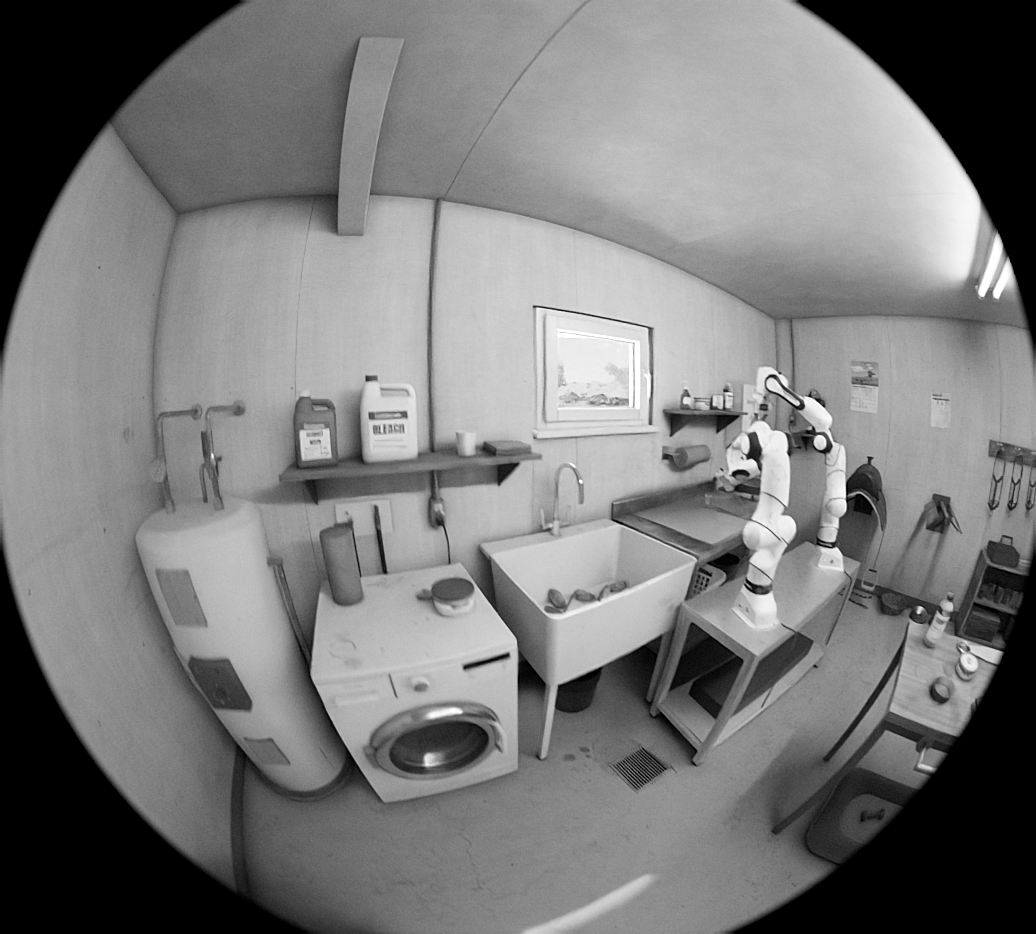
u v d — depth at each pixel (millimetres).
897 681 338
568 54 408
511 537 1533
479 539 1463
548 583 1498
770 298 1996
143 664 419
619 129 695
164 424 801
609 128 697
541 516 1517
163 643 578
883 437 1659
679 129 633
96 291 317
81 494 335
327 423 985
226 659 577
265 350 976
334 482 1163
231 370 923
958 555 851
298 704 769
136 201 343
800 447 2401
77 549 281
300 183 823
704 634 1519
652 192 1039
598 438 1677
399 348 1207
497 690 894
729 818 563
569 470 1623
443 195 1123
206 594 567
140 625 484
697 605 1137
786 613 949
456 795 871
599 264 1550
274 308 964
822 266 1222
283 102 402
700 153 723
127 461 590
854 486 1610
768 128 480
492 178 1022
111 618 350
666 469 1952
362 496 1218
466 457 1193
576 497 1665
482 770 933
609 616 1025
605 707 1385
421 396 1272
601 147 802
